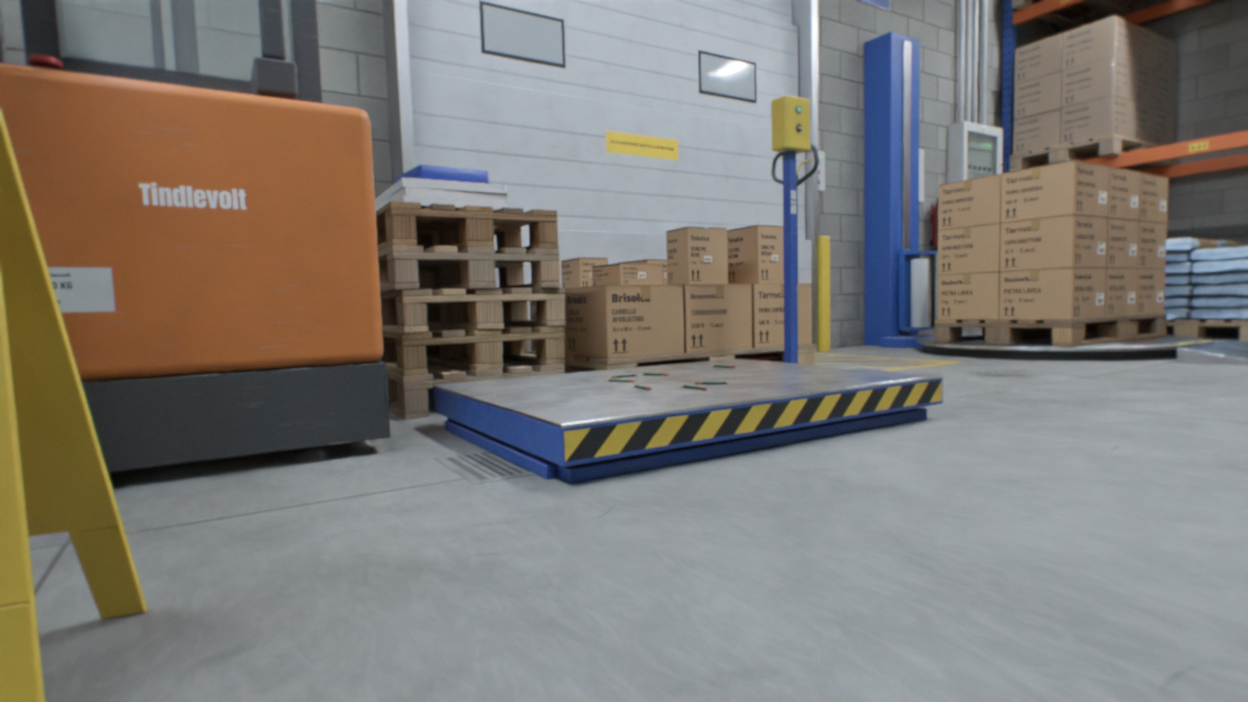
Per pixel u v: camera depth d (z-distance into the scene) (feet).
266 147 4.949
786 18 14.916
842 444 5.391
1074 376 9.405
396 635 2.408
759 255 10.440
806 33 14.693
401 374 7.340
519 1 11.409
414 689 2.060
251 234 4.926
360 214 5.318
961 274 13.315
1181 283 16.113
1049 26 20.539
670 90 13.145
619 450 4.477
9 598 1.830
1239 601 2.488
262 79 5.083
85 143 4.398
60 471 2.408
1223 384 8.201
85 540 2.499
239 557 3.233
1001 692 1.959
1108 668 2.068
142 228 4.581
